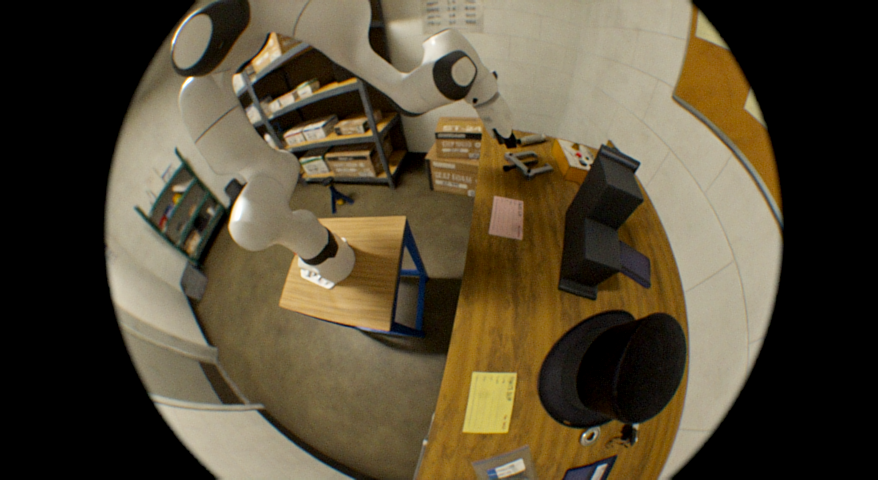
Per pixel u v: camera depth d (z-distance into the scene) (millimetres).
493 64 983
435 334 970
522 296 350
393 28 813
